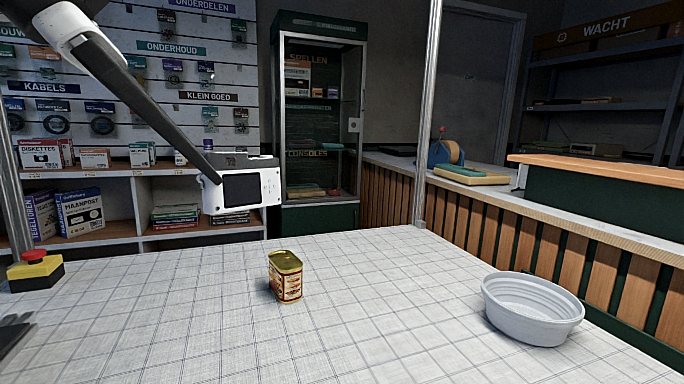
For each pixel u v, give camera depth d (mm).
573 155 2366
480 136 2836
